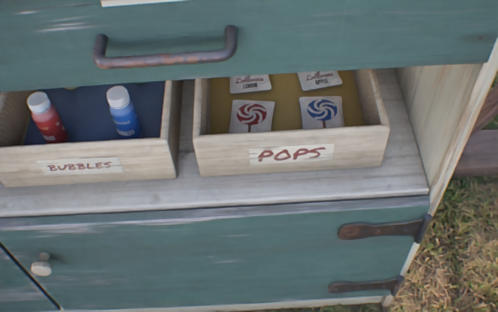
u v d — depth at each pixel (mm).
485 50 505
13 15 450
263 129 800
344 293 990
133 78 519
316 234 794
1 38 469
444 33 486
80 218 751
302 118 817
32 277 906
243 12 460
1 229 751
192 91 886
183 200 753
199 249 819
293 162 755
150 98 869
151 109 854
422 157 776
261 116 816
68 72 508
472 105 594
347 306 1105
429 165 745
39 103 737
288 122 823
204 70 514
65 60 495
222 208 752
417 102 784
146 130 827
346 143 725
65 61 496
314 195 749
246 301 1002
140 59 449
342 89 862
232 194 756
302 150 733
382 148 737
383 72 894
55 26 462
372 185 754
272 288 955
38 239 778
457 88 621
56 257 827
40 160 728
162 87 884
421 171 765
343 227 772
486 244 1169
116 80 520
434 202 765
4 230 753
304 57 506
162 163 746
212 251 826
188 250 821
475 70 565
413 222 769
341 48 498
